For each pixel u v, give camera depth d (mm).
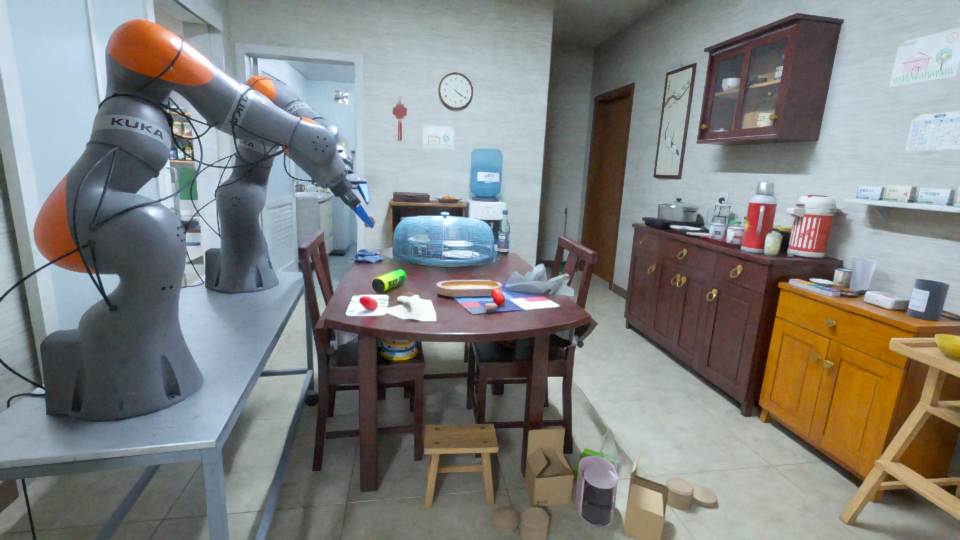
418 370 1794
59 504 1560
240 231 1726
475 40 3782
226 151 3284
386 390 2454
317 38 3566
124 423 882
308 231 4875
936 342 1397
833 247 2313
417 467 1843
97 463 802
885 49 2070
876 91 2108
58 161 1704
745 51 2601
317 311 1654
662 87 3878
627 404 2433
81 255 780
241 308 1578
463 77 3804
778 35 2370
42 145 1628
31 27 1576
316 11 3524
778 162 2660
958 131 1792
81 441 821
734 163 3018
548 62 3930
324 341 1429
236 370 1122
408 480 1765
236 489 1672
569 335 1639
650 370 2873
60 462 785
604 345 3252
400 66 3721
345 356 1809
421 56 3733
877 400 1740
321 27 3554
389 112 3783
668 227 3179
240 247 1749
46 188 1648
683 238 2834
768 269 2187
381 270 1975
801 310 2070
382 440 2011
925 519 1695
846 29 2255
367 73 3687
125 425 876
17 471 772
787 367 2146
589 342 3295
